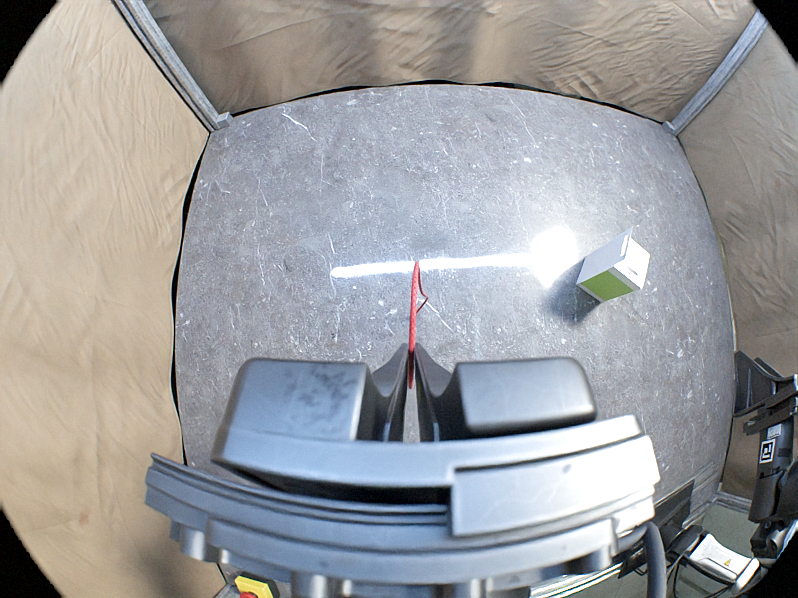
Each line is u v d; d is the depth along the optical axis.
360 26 0.391
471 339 0.451
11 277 0.094
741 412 0.133
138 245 0.374
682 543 0.207
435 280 0.470
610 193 0.497
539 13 0.341
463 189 0.499
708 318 0.440
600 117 0.540
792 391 0.063
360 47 0.446
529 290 0.463
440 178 0.504
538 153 0.514
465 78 0.538
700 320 0.440
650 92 0.454
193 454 0.417
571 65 0.455
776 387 0.092
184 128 0.456
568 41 0.388
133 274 0.368
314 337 0.457
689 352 0.429
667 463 0.385
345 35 0.414
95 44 0.114
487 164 0.509
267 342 0.456
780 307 0.249
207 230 0.499
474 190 0.498
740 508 0.196
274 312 0.465
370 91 0.553
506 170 0.506
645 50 0.333
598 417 0.418
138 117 0.311
